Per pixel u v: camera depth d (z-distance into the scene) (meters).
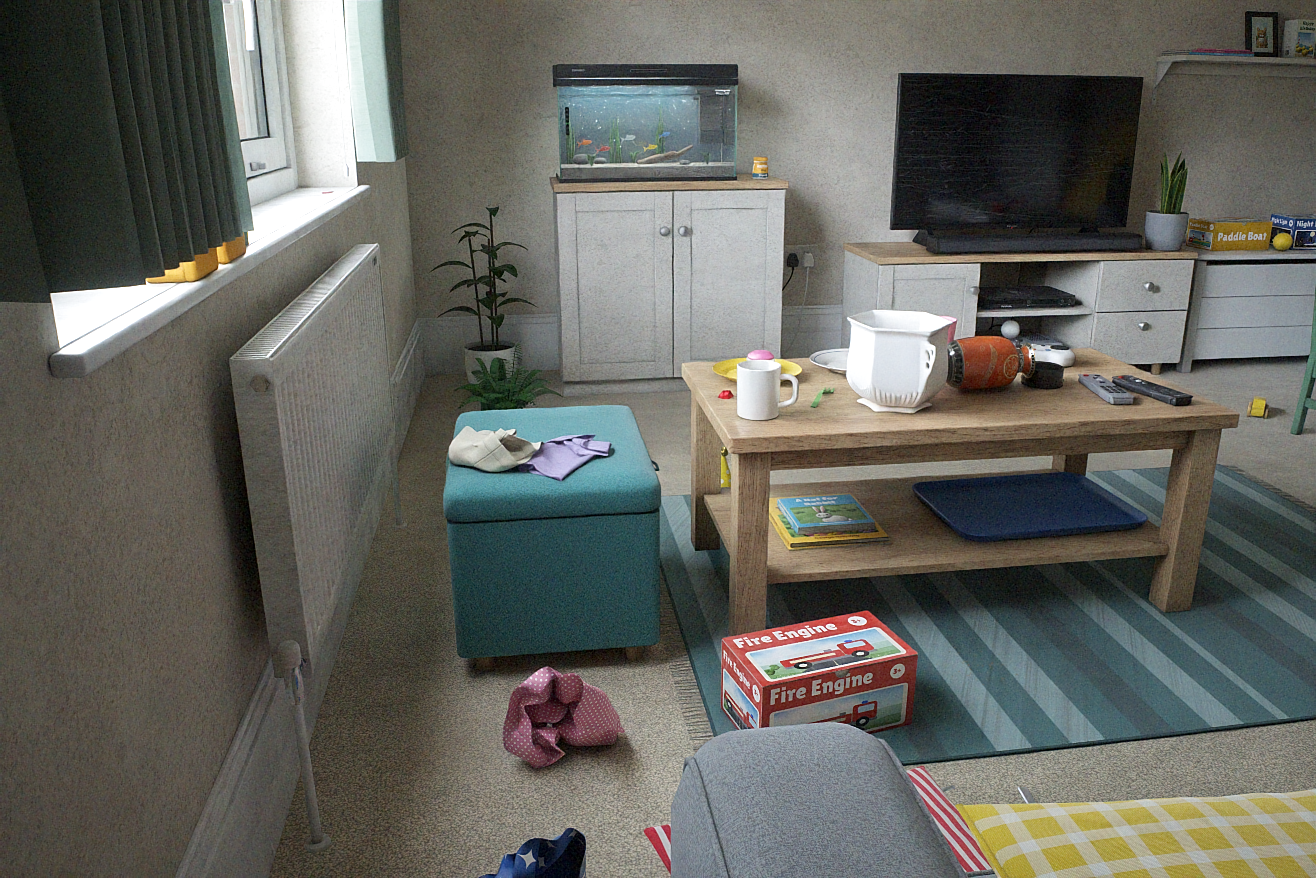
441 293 3.857
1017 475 2.366
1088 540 2.064
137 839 0.974
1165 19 3.904
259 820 1.340
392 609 2.108
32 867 0.765
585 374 3.578
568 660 1.914
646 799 1.528
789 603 2.115
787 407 1.961
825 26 3.744
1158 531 2.103
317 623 1.460
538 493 1.750
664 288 3.522
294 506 1.344
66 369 0.845
